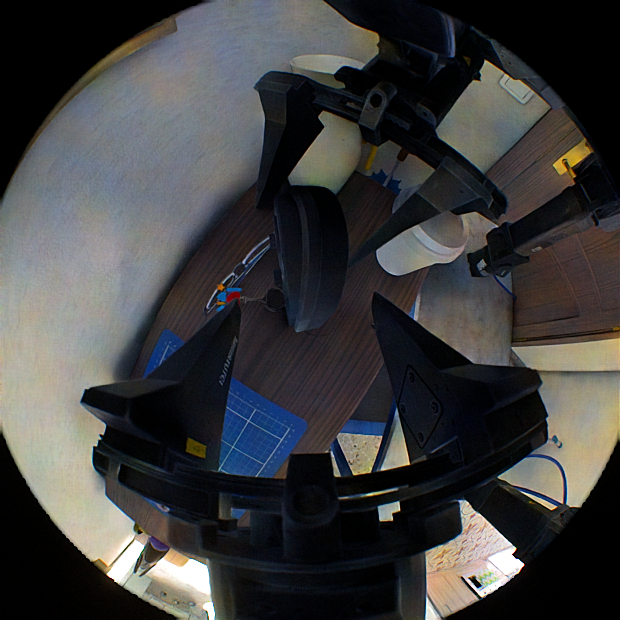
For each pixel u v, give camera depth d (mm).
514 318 852
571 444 350
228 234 292
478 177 78
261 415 262
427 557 866
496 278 390
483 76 128
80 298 131
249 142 241
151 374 60
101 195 103
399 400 86
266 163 105
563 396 612
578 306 390
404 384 81
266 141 97
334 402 272
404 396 82
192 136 153
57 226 70
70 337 128
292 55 133
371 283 295
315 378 275
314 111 96
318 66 115
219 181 251
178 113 113
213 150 197
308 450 261
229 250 289
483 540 874
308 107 89
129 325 234
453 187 69
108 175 97
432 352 66
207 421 73
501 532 75
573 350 535
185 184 199
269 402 265
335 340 283
